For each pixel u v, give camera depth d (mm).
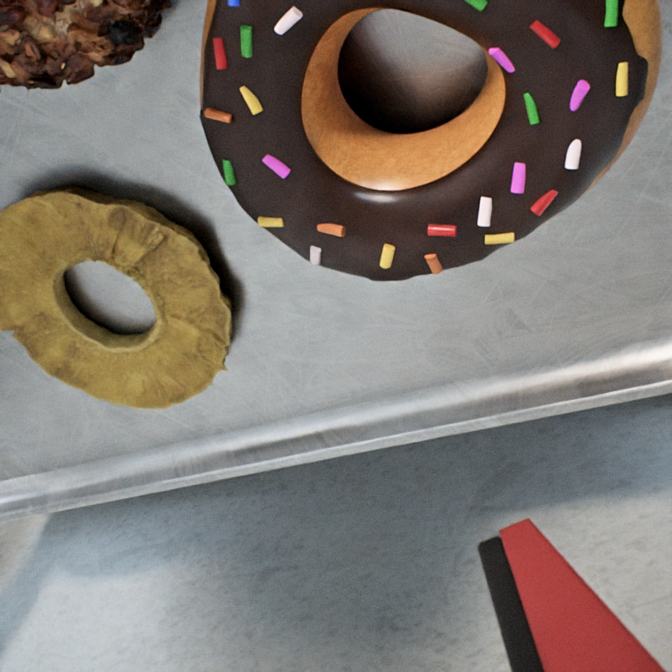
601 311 277
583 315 279
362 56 249
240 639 396
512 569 72
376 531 408
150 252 297
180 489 498
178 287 300
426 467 425
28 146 290
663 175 249
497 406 296
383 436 310
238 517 458
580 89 200
